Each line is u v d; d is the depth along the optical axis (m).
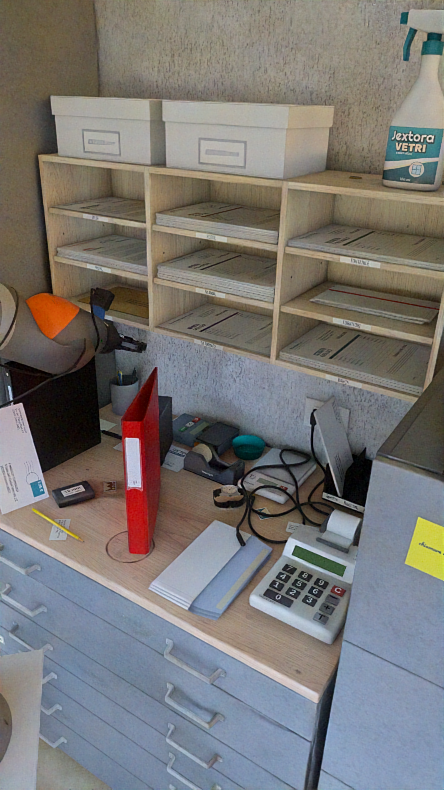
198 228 1.208
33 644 1.441
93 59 1.441
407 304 1.154
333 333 1.314
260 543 1.246
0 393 1.474
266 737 1.063
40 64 1.320
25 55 1.283
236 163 1.118
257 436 1.637
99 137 1.267
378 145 1.184
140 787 1.417
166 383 1.750
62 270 1.495
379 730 0.898
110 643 1.238
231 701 1.080
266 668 0.990
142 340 1.737
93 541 1.253
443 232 1.162
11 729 1.009
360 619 0.835
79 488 1.388
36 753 0.981
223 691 1.084
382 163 1.193
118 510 1.349
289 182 1.054
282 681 0.979
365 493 1.346
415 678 0.820
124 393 1.709
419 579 0.755
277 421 1.580
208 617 1.079
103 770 1.495
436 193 0.973
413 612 0.780
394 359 1.190
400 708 0.857
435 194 0.962
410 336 1.044
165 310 1.384
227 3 1.240
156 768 1.336
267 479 1.439
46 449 1.457
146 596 1.120
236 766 1.153
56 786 1.626
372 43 1.122
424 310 1.125
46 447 1.455
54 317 1.173
